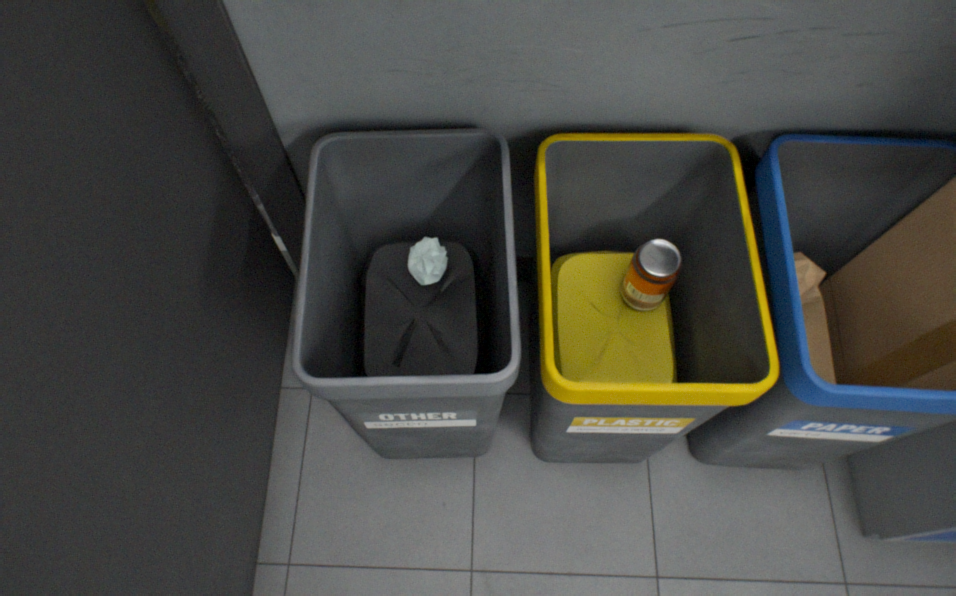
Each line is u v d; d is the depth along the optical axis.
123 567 0.688
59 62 0.578
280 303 1.225
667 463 1.169
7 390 0.517
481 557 1.110
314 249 0.815
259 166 0.982
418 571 1.102
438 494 1.154
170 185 0.787
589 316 0.999
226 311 0.963
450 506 1.145
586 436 0.958
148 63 0.733
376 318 0.969
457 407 0.839
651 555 1.106
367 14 0.740
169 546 0.790
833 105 0.846
